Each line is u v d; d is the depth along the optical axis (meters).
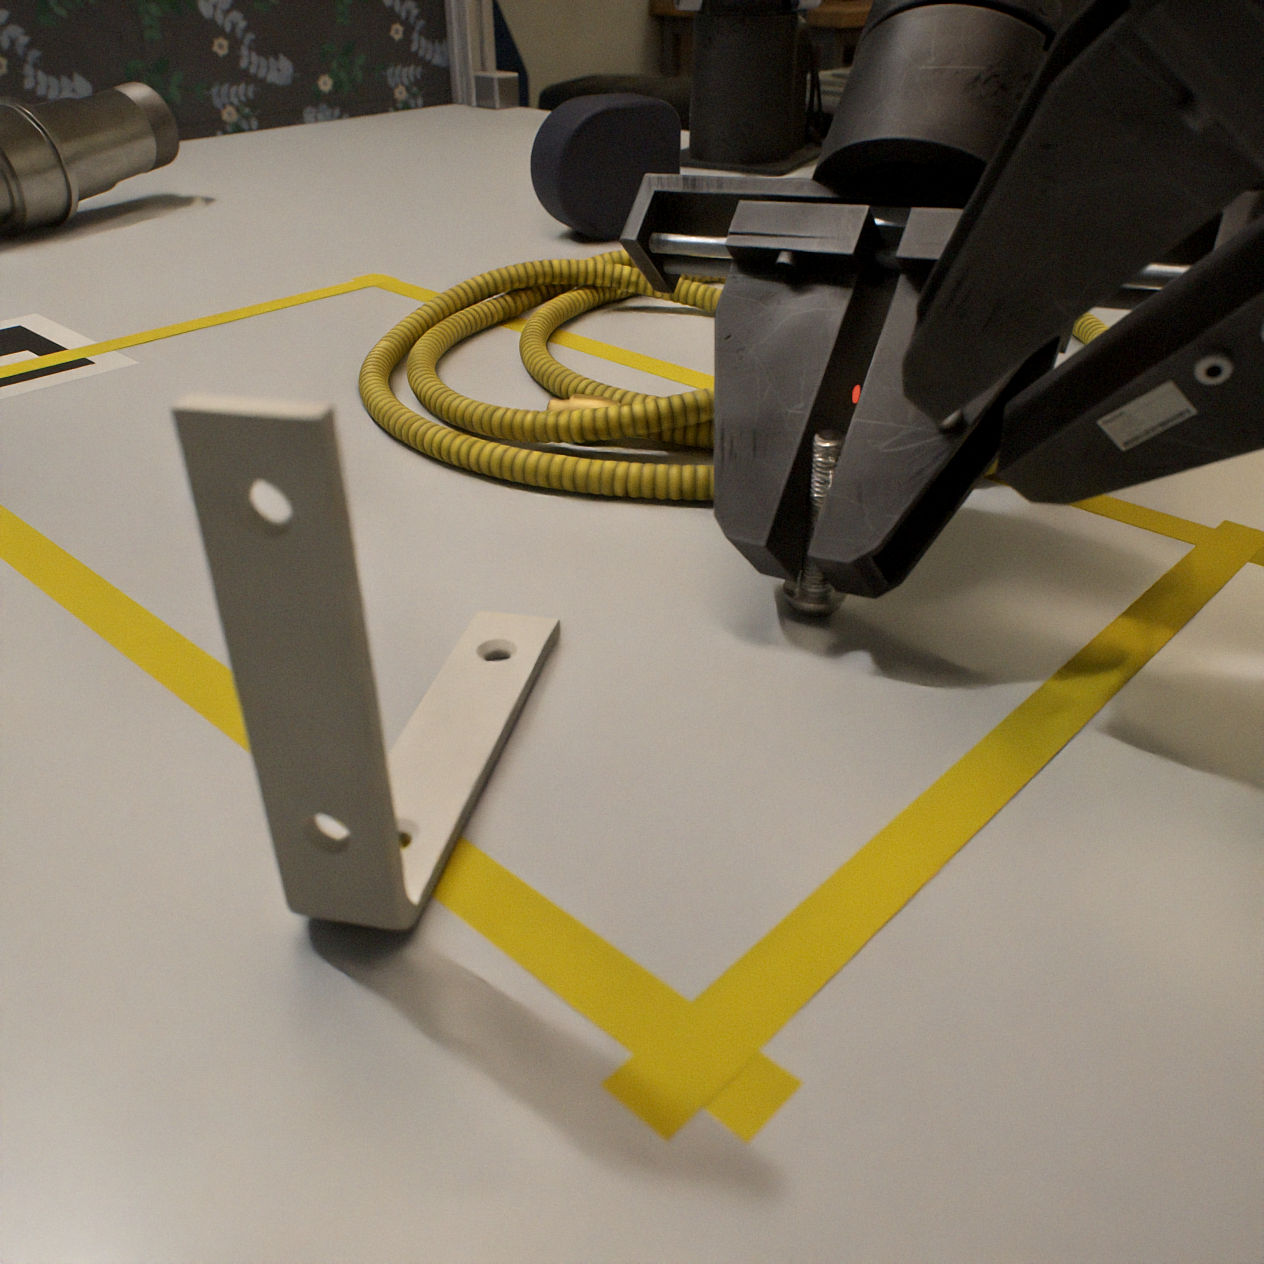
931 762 0.233
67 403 0.404
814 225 0.271
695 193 0.297
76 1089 0.169
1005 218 0.195
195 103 0.858
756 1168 0.158
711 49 0.727
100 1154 0.160
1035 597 0.289
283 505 0.334
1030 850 0.211
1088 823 0.217
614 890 0.203
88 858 0.210
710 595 0.290
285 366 0.436
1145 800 0.223
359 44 0.937
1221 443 0.213
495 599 0.288
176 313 0.493
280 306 0.501
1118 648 0.268
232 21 0.856
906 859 0.209
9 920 0.197
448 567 0.302
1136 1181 0.156
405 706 0.250
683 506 0.333
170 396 0.409
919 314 0.236
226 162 0.788
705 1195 0.155
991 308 0.207
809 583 0.276
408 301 0.508
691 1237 0.150
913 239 0.258
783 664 0.263
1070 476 0.228
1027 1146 0.161
